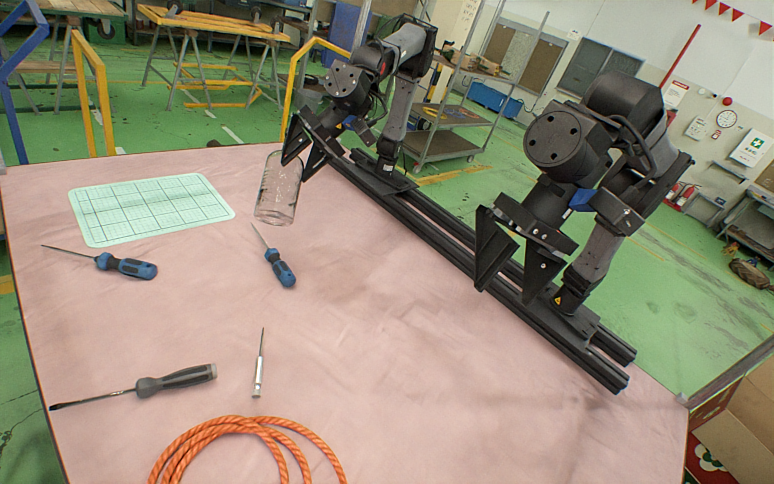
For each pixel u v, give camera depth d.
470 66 3.052
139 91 3.124
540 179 0.403
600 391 0.707
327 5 3.512
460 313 0.778
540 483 0.510
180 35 4.505
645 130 0.396
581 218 3.968
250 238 0.765
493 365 0.682
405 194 1.134
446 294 0.816
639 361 2.156
